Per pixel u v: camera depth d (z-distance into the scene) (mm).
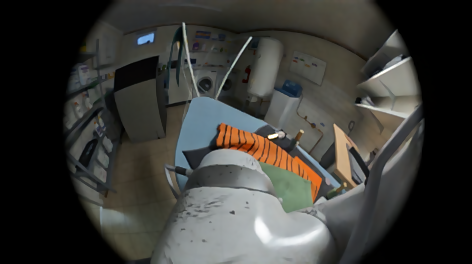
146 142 921
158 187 568
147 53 881
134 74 412
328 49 725
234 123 340
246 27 1633
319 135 1341
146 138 907
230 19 1202
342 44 427
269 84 1561
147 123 841
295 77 1457
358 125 617
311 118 1422
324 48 777
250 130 328
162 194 533
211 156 96
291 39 1170
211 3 491
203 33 1459
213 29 1616
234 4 583
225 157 91
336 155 294
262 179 56
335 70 807
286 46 1326
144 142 899
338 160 252
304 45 1046
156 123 950
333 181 182
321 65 977
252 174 56
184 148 205
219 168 55
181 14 581
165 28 757
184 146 210
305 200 121
